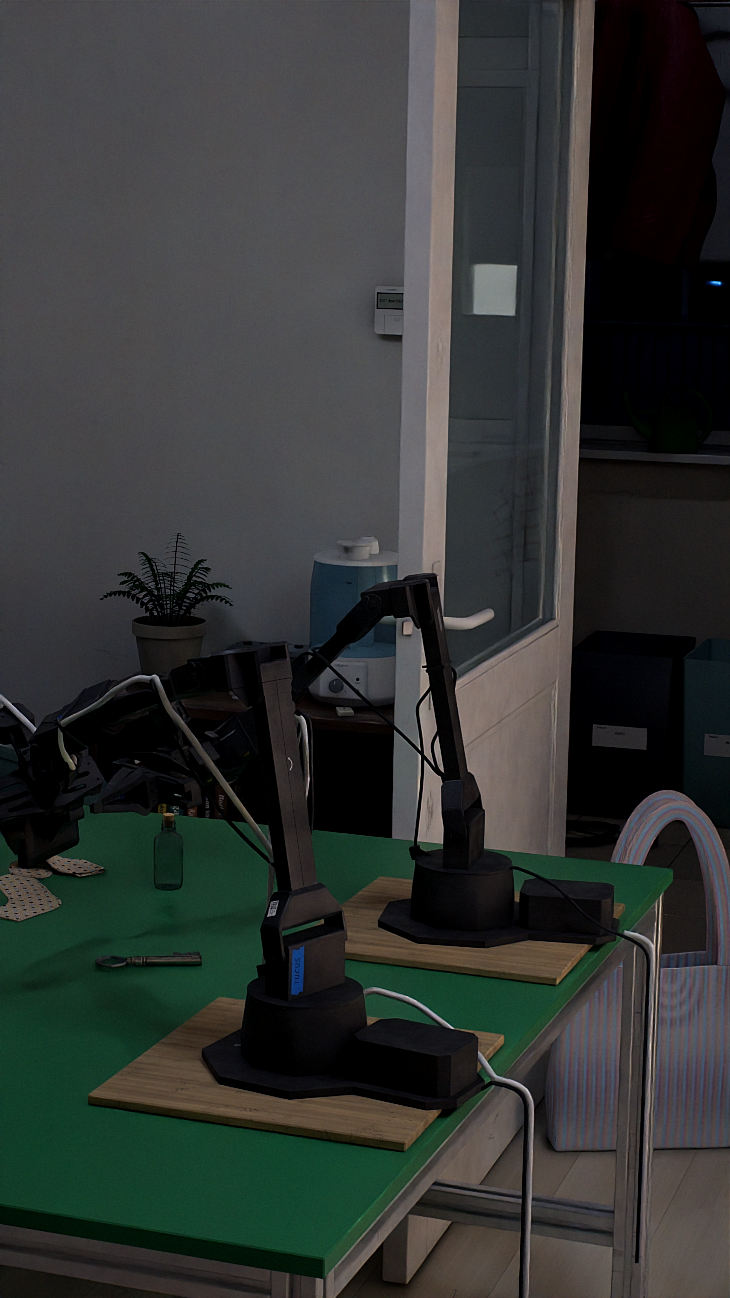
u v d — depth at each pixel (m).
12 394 4.815
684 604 7.016
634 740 6.673
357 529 4.637
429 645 3.050
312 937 2.565
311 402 4.625
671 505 6.981
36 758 2.796
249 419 4.669
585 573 7.092
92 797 4.378
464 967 2.943
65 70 4.671
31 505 4.841
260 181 4.586
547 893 3.066
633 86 6.134
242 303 4.636
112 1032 2.716
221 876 3.357
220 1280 2.205
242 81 4.565
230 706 4.445
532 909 3.058
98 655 4.849
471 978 2.932
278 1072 2.540
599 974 3.113
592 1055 4.295
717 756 6.609
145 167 4.652
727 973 4.301
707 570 6.979
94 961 2.969
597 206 6.275
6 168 4.741
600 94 6.160
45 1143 2.393
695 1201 4.128
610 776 6.712
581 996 3.026
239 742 3.137
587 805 6.747
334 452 4.627
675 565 7.006
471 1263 3.867
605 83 6.164
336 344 4.591
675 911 5.843
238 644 4.651
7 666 4.915
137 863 3.415
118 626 4.825
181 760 3.100
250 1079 2.520
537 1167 4.259
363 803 4.701
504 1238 3.963
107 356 4.739
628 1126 3.471
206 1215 2.230
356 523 4.636
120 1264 2.236
